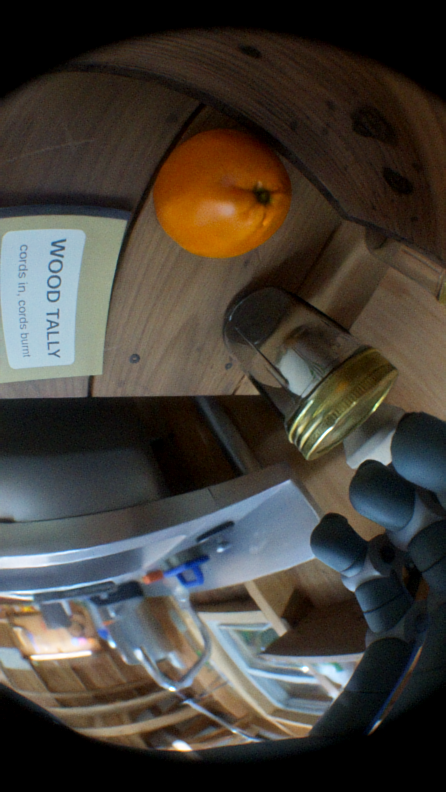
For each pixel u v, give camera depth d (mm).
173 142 64
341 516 94
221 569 418
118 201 71
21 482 172
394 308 272
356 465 157
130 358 139
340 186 81
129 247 91
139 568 448
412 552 55
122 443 281
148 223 86
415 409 256
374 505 71
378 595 56
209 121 53
